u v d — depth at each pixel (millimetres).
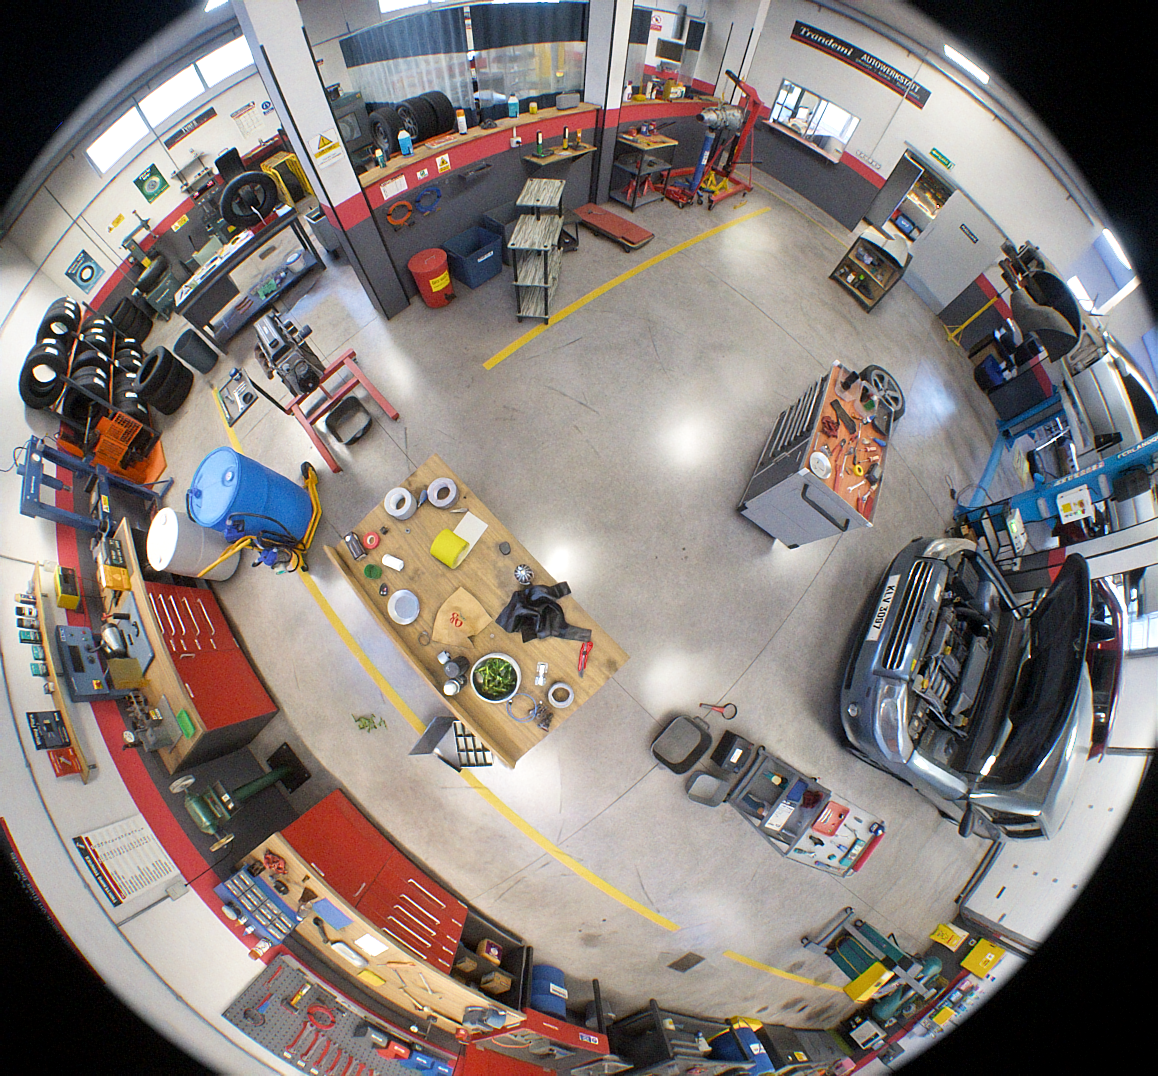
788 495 1878
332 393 2733
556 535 2495
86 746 715
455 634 1487
